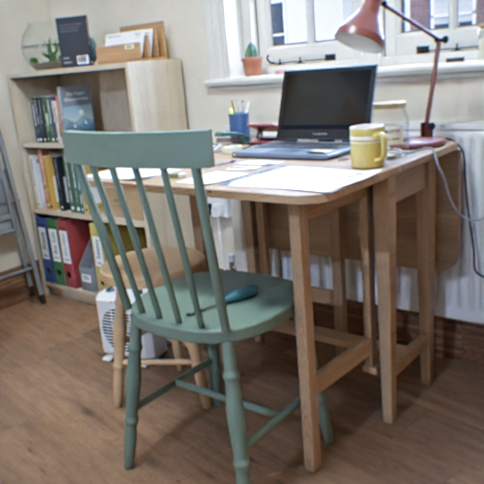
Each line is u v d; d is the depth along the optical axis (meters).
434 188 1.831
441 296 2.007
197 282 1.718
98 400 2.064
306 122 1.955
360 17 1.585
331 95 1.905
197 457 1.718
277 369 2.164
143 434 1.849
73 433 1.886
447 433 1.726
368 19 1.581
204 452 1.737
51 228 2.925
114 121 2.867
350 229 2.097
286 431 1.801
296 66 2.360
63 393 2.130
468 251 1.915
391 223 1.640
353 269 2.197
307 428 1.583
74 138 1.402
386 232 1.639
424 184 1.803
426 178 1.804
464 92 1.903
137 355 1.607
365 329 1.763
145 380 2.169
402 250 1.996
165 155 1.236
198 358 1.921
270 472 1.629
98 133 1.325
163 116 2.502
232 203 2.459
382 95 2.069
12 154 2.946
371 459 1.645
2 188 2.844
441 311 2.020
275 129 2.086
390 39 2.142
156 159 1.249
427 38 2.064
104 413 1.982
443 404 1.866
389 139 1.572
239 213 2.450
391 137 1.570
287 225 2.256
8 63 2.885
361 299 2.198
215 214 2.590
